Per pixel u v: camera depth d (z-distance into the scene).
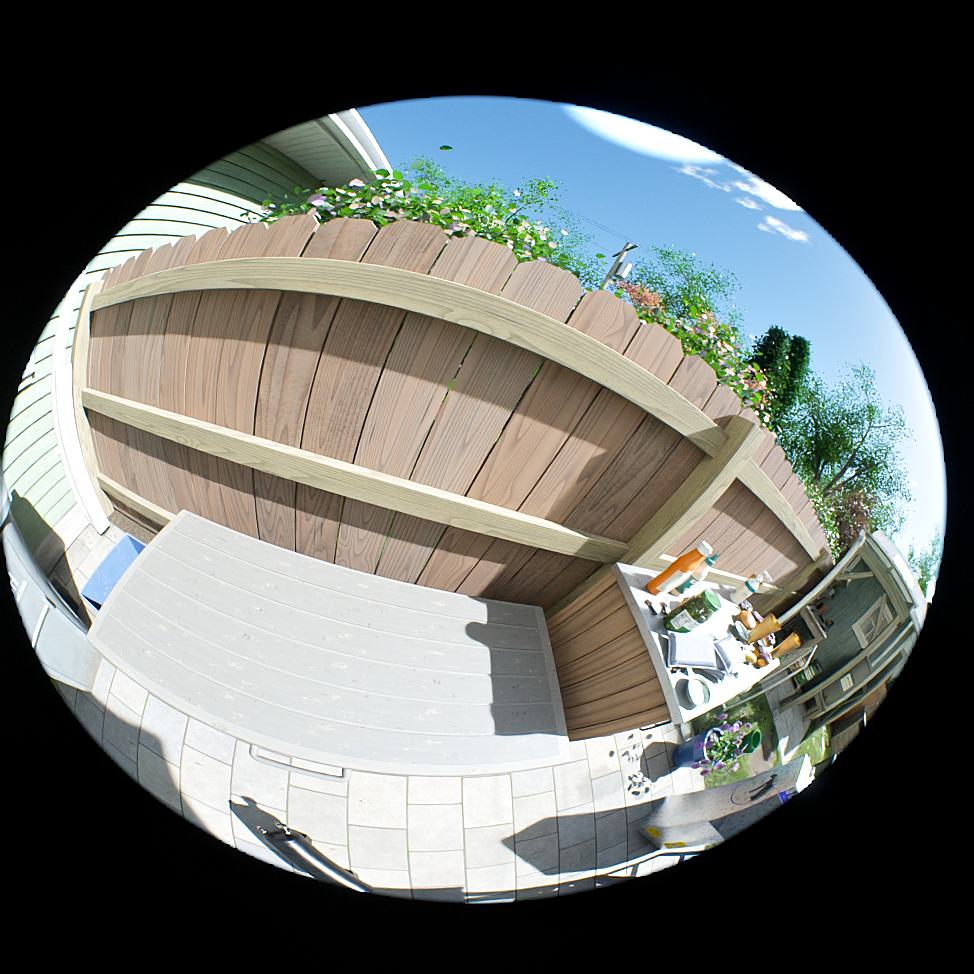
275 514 0.762
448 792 0.517
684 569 0.574
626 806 0.433
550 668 0.640
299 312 0.418
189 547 0.493
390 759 0.315
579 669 0.664
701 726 0.907
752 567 1.096
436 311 0.422
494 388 0.561
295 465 0.617
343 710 0.379
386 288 0.384
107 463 0.561
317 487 0.660
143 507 0.684
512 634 0.707
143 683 0.168
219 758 0.281
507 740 0.421
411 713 0.427
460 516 0.728
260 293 0.366
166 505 0.729
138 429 0.512
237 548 0.577
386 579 0.723
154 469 0.621
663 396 0.522
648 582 0.685
